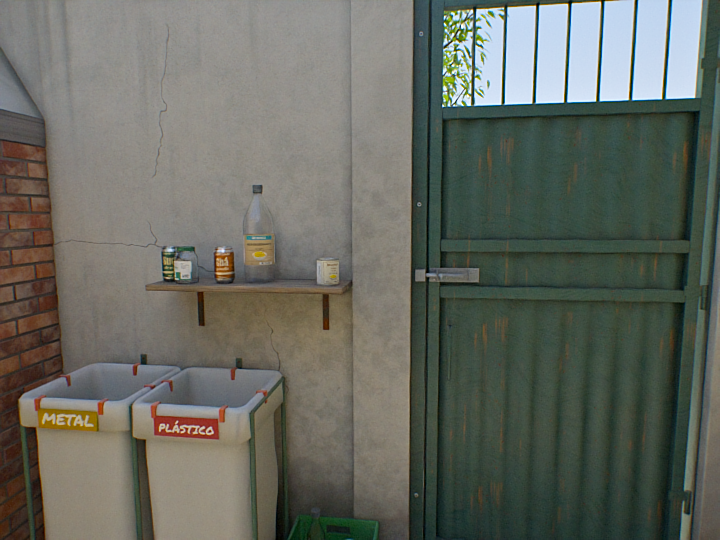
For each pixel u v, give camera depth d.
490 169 1.662
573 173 1.627
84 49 1.779
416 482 1.804
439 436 1.800
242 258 1.786
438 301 1.716
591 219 1.625
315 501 1.857
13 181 1.700
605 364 1.674
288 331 1.793
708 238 1.588
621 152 1.585
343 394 1.791
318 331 1.777
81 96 1.802
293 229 1.745
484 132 1.641
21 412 1.522
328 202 1.716
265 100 1.706
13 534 1.718
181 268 1.628
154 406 1.445
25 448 1.565
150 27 1.734
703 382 1.611
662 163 1.587
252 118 1.720
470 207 1.686
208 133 1.749
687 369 1.623
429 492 1.803
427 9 1.607
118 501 1.537
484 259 1.695
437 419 1.767
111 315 1.889
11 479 1.713
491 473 1.782
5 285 1.679
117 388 1.852
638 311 1.636
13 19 1.805
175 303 1.845
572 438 1.722
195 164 1.769
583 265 1.646
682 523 1.726
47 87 1.817
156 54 1.742
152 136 1.780
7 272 1.681
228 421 1.421
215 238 1.792
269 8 1.667
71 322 1.918
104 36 1.762
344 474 1.827
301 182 1.721
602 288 1.645
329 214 1.720
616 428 1.707
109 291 1.879
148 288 1.635
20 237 1.733
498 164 1.656
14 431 1.718
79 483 1.543
